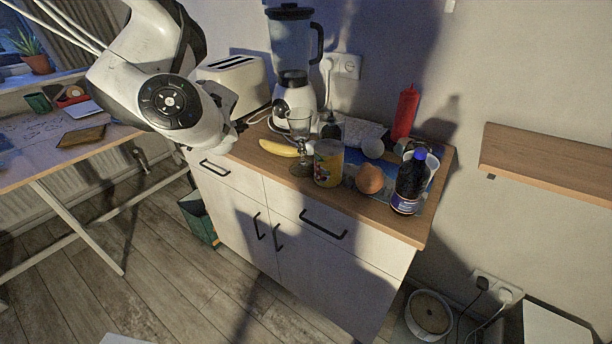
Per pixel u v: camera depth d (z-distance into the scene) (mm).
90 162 1625
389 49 729
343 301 833
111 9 1534
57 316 1140
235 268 1330
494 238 856
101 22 1490
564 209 684
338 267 728
